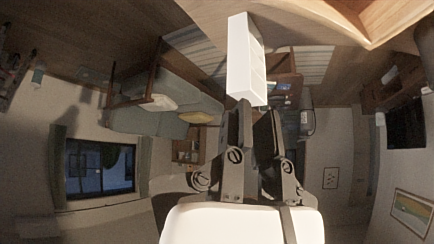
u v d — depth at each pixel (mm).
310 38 178
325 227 2264
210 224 56
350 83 1600
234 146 89
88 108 2098
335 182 2387
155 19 926
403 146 762
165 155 3874
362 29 92
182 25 1017
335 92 1998
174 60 1548
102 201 2188
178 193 72
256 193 3084
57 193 1381
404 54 491
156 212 63
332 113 2618
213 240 52
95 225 1919
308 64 1396
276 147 99
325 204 2406
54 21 603
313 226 70
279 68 1275
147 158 3155
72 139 1867
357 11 92
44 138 1356
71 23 720
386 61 890
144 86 1224
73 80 1790
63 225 1356
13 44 476
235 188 76
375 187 1871
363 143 2142
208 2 140
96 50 1191
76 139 1937
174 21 967
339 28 91
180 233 51
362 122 2196
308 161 2719
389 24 60
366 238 1211
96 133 2243
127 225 2301
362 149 2136
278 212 69
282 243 58
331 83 1730
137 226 2362
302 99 1997
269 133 109
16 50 589
